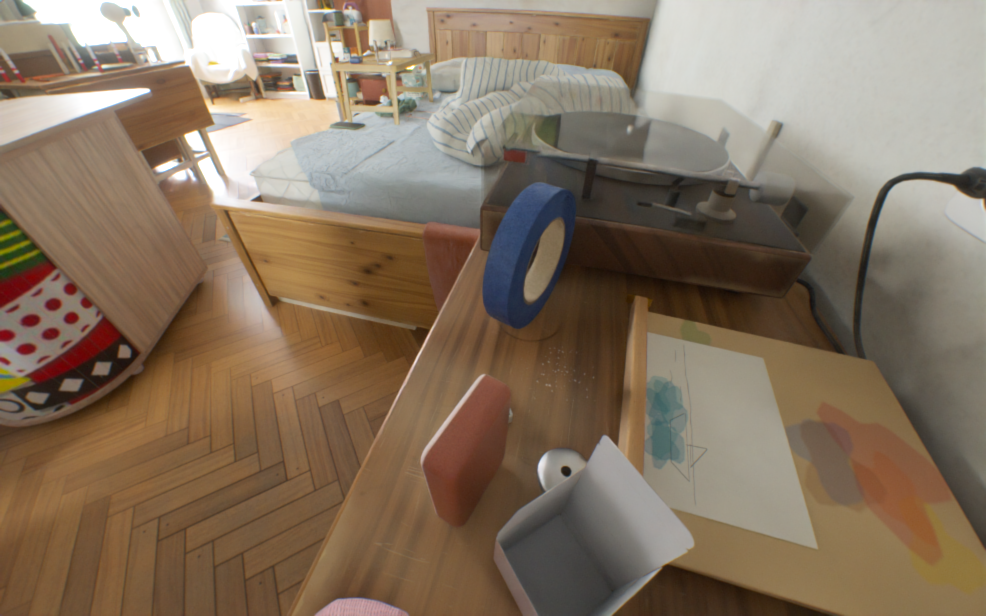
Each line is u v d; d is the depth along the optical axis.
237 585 0.724
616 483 0.146
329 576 0.187
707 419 0.245
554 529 0.208
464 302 0.365
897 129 0.326
